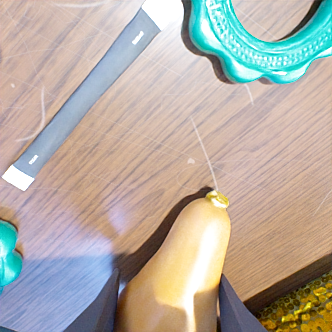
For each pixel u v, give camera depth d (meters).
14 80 0.106
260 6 0.111
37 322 0.182
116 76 0.107
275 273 0.212
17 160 0.118
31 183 0.130
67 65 0.107
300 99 0.137
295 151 0.153
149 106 0.122
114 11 0.101
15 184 0.122
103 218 0.149
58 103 0.114
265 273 0.209
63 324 0.189
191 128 0.132
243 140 0.142
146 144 0.132
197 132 0.134
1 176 0.125
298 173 0.163
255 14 0.112
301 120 0.144
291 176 0.163
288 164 0.157
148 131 0.129
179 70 0.117
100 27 0.103
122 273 0.175
